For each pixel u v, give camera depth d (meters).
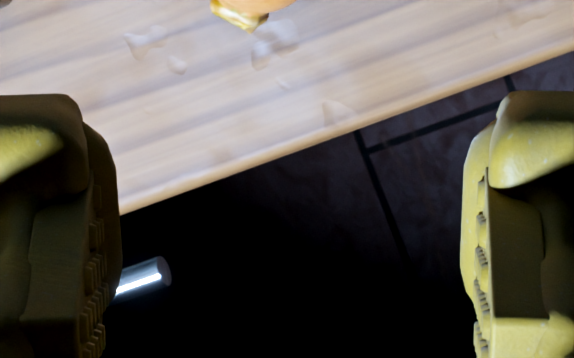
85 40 0.427
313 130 0.418
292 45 0.415
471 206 0.188
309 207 1.349
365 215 1.340
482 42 0.403
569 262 0.167
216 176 0.427
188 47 0.421
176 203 1.376
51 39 0.429
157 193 0.431
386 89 0.411
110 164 0.189
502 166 0.178
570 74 1.279
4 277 0.165
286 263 1.364
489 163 0.181
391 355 1.358
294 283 1.366
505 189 0.179
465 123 1.305
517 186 0.178
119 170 0.432
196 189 1.369
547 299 0.161
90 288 0.170
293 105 0.418
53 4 0.427
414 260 1.338
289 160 1.345
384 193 1.332
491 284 0.164
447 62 0.406
